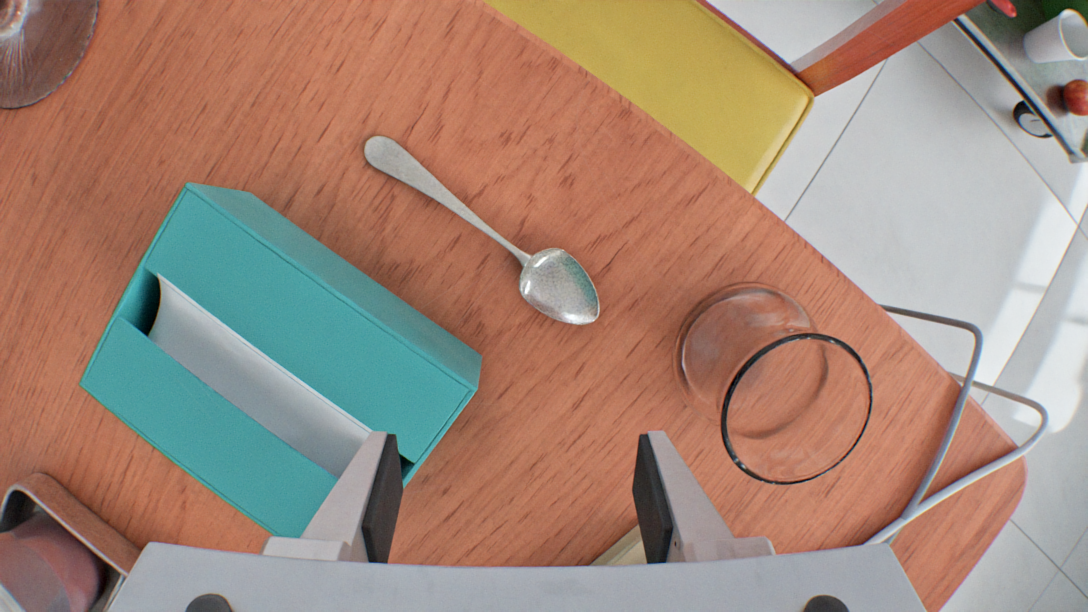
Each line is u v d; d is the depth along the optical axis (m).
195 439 0.216
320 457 0.235
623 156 0.262
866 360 0.272
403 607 0.073
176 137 0.260
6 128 0.259
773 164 0.553
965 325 0.293
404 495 0.280
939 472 0.280
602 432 0.276
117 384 0.213
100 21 0.253
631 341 0.271
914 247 1.009
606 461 0.278
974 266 1.012
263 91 0.258
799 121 0.548
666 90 0.546
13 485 0.256
